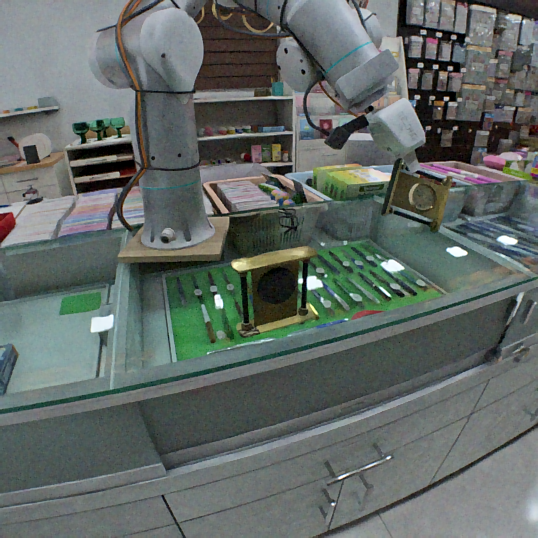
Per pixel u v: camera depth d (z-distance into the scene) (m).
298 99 2.645
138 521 0.511
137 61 0.490
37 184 2.077
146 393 0.371
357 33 0.461
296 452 0.537
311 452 0.555
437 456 0.798
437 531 0.850
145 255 0.620
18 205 1.159
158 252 0.630
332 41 0.466
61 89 2.270
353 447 0.598
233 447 0.507
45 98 2.155
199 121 2.702
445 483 0.984
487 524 0.842
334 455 0.589
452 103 3.159
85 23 2.113
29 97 2.219
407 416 0.608
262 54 2.584
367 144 2.288
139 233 0.720
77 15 2.070
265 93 2.538
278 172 3.092
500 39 2.986
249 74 2.632
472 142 3.665
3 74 2.084
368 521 0.904
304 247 0.425
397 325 0.455
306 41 0.492
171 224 0.628
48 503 0.420
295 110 2.592
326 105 2.745
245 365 0.398
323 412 0.536
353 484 0.697
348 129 0.540
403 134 0.453
